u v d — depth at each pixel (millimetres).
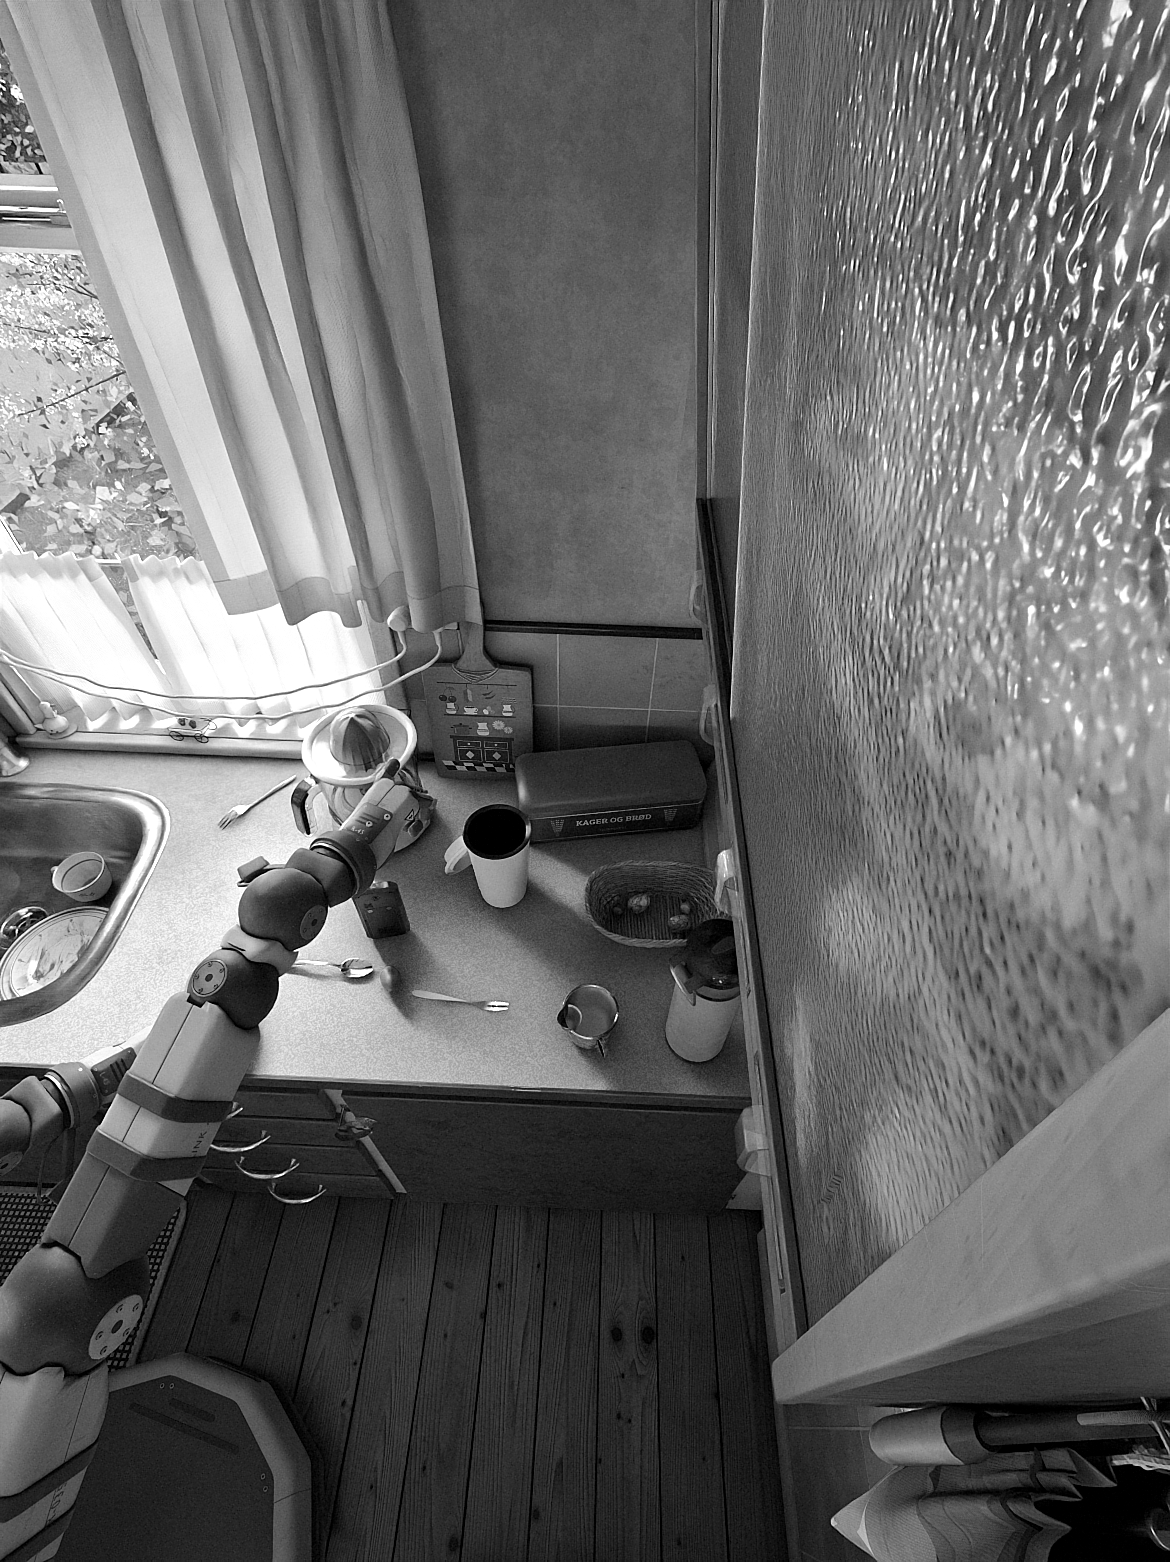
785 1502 1279
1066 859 103
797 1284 357
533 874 1179
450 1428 1351
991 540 122
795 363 278
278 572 941
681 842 1226
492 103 677
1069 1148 93
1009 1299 112
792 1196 382
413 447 827
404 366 773
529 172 714
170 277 735
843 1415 1044
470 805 1270
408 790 724
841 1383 254
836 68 203
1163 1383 208
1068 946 104
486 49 651
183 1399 1184
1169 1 76
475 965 1073
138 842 1307
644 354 831
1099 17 88
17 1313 482
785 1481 1284
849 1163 247
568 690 1205
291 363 789
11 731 1333
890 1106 196
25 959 1204
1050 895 108
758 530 397
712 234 666
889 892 188
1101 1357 158
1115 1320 113
